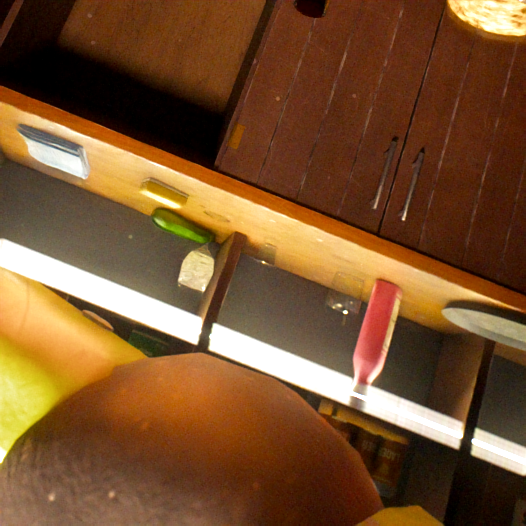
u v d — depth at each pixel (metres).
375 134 1.890
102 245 2.293
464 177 1.885
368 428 2.003
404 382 2.286
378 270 1.916
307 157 1.849
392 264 1.813
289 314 2.302
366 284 2.112
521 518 1.977
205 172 1.779
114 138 1.776
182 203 1.906
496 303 1.792
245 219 1.936
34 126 1.855
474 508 2.004
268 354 2.260
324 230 1.774
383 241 1.784
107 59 2.476
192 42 2.532
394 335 2.324
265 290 2.315
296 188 1.822
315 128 1.874
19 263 1.994
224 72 2.514
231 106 2.110
